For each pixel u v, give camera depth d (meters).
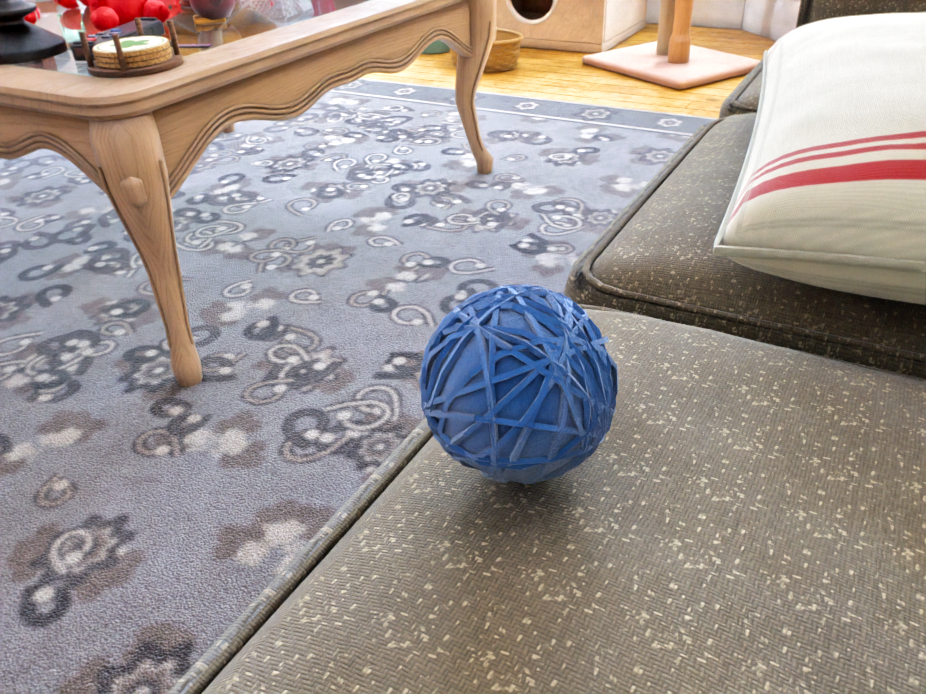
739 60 2.669
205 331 1.339
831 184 0.417
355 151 2.085
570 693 0.256
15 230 1.728
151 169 1.019
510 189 1.825
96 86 0.981
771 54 0.745
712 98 2.409
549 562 0.302
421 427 0.426
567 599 0.286
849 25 0.624
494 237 1.611
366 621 0.287
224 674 0.293
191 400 1.174
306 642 0.287
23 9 1.105
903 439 0.362
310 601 0.308
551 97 2.475
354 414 1.132
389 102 2.461
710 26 3.265
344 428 1.105
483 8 1.683
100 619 0.845
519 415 0.298
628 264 0.563
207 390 1.194
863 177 0.413
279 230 1.677
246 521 0.960
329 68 1.334
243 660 0.290
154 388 1.203
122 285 1.491
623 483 0.343
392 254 1.562
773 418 0.382
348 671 0.269
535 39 3.024
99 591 0.877
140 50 1.013
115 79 1.007
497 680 0.259
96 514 0.979
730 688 0.258
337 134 2.211
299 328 1.337
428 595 0.294
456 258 1.537
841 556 0.305
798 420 0.379
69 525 0.964
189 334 1.189
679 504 0.329
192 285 1.481
